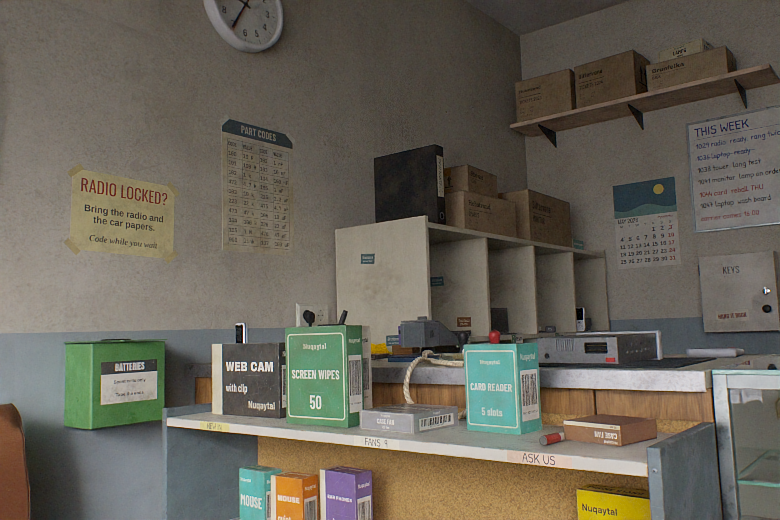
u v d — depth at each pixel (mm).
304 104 2446
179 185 2007
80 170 1773
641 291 3337
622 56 3228
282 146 2340
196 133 2070
